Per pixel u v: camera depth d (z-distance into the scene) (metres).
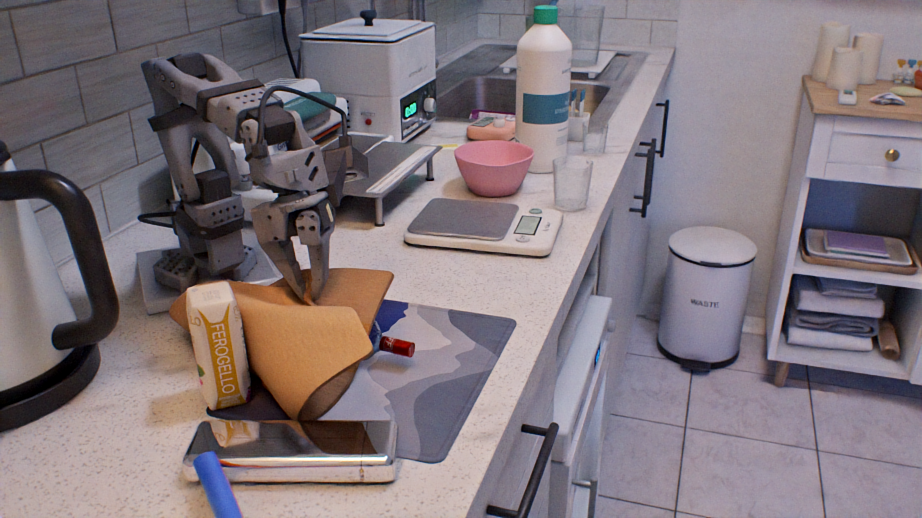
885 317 2.318
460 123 1.476
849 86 1.929
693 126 2.300
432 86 1.405
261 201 0.994
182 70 0.725
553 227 0.971
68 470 0.587
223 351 0.629
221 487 0.530
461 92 1.815
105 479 0.578
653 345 2.438
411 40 1.284
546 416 0.970
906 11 2.000
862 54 1.903
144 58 1.015
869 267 2.005
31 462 0.595
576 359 1.240
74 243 0.611
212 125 0.774
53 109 0.883
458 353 0.734
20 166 0.850
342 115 0.766
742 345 2.432
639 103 1.616
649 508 1.787
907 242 2.177
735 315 2.248
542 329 0.776
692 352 2.297
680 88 2.266
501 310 0.812
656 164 2.383
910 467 1.899
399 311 0.809
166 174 1.090
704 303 2.218
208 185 0.768
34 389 0.646
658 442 2.004
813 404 2.144
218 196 0.781
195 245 0.816
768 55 2.152
